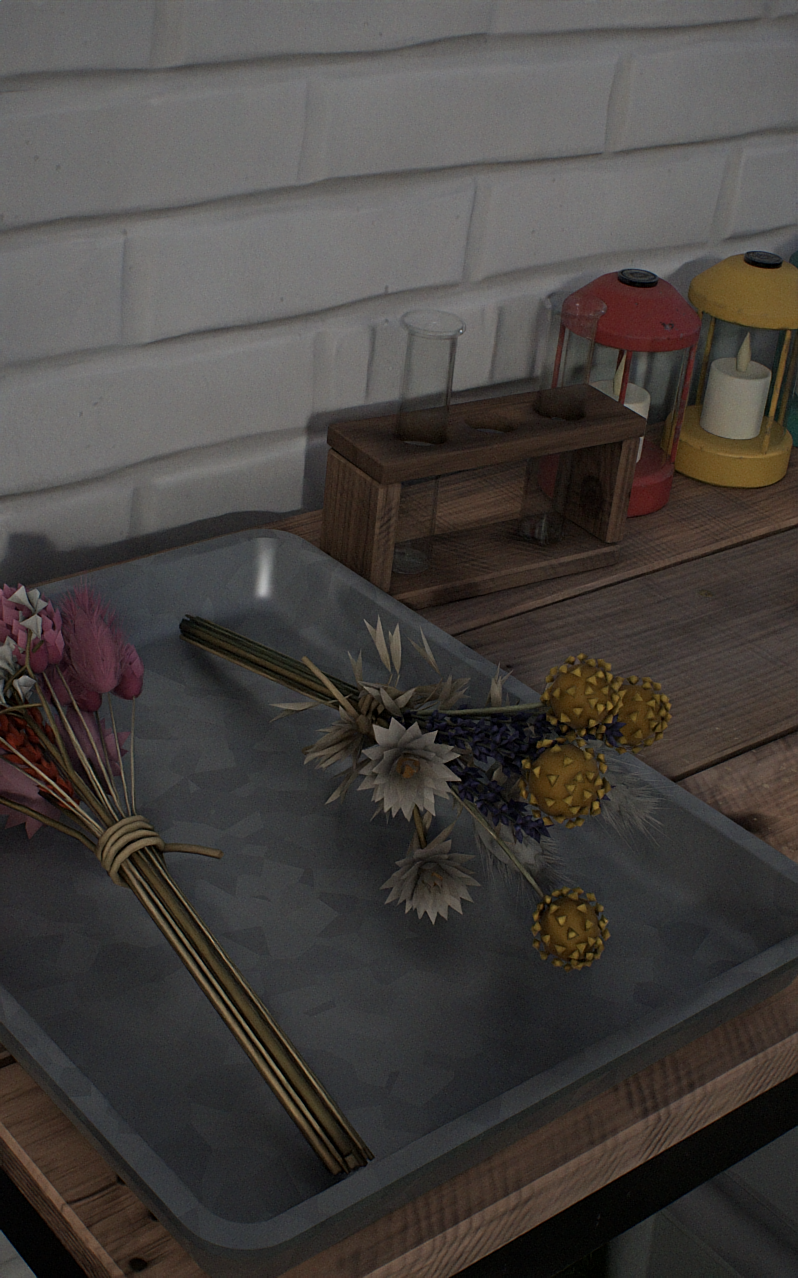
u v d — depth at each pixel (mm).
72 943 634
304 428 962
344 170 897
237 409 925
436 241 957
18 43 761
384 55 886
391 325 964
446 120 924
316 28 851
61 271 824
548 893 685
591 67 970
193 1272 525
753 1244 1160
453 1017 621
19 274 811
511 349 1030
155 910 612
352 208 913
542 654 846
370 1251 536
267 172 870
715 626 886
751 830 740
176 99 820
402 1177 515
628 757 713
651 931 671
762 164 1093
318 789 728
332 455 850
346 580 815
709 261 1106
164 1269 526
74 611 700
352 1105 580
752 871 667
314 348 940
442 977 638
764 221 1119
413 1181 537
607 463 905
